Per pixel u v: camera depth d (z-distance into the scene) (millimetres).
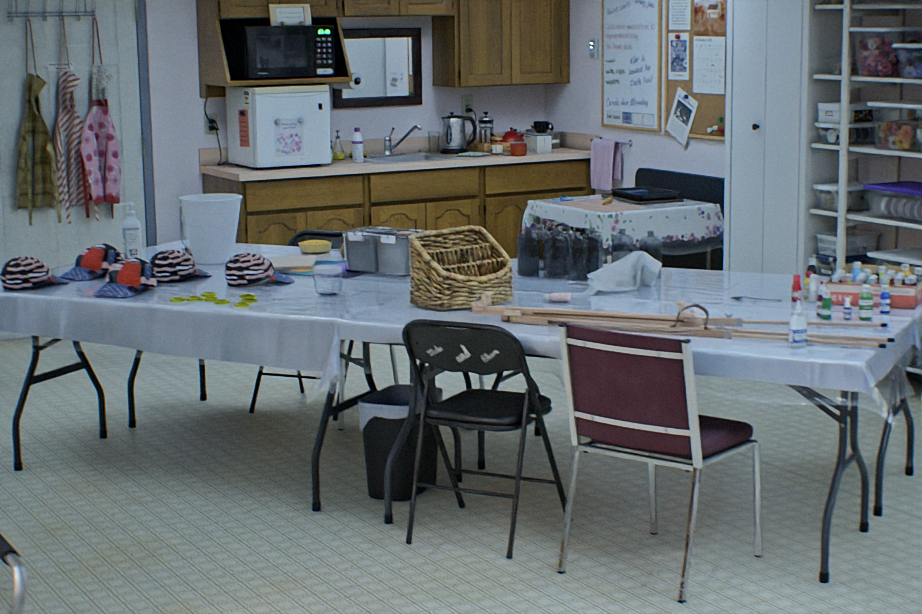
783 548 5645
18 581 2635
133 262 6452
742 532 5821
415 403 6085
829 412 5456
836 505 6117
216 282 6670
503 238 10127
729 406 7634
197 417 7563
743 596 5195
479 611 5097
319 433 6121
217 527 5956
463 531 5873
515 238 10168
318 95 9492
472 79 10183
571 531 5857
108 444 7114
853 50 8204
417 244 6014
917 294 5923
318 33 9521
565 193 10284
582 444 5405
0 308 6500
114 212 9547
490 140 10447
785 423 7313
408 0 9898
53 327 6398
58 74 9275
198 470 6695
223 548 5724
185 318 6127
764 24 8332
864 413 7471
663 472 6577
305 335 5911
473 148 10421
